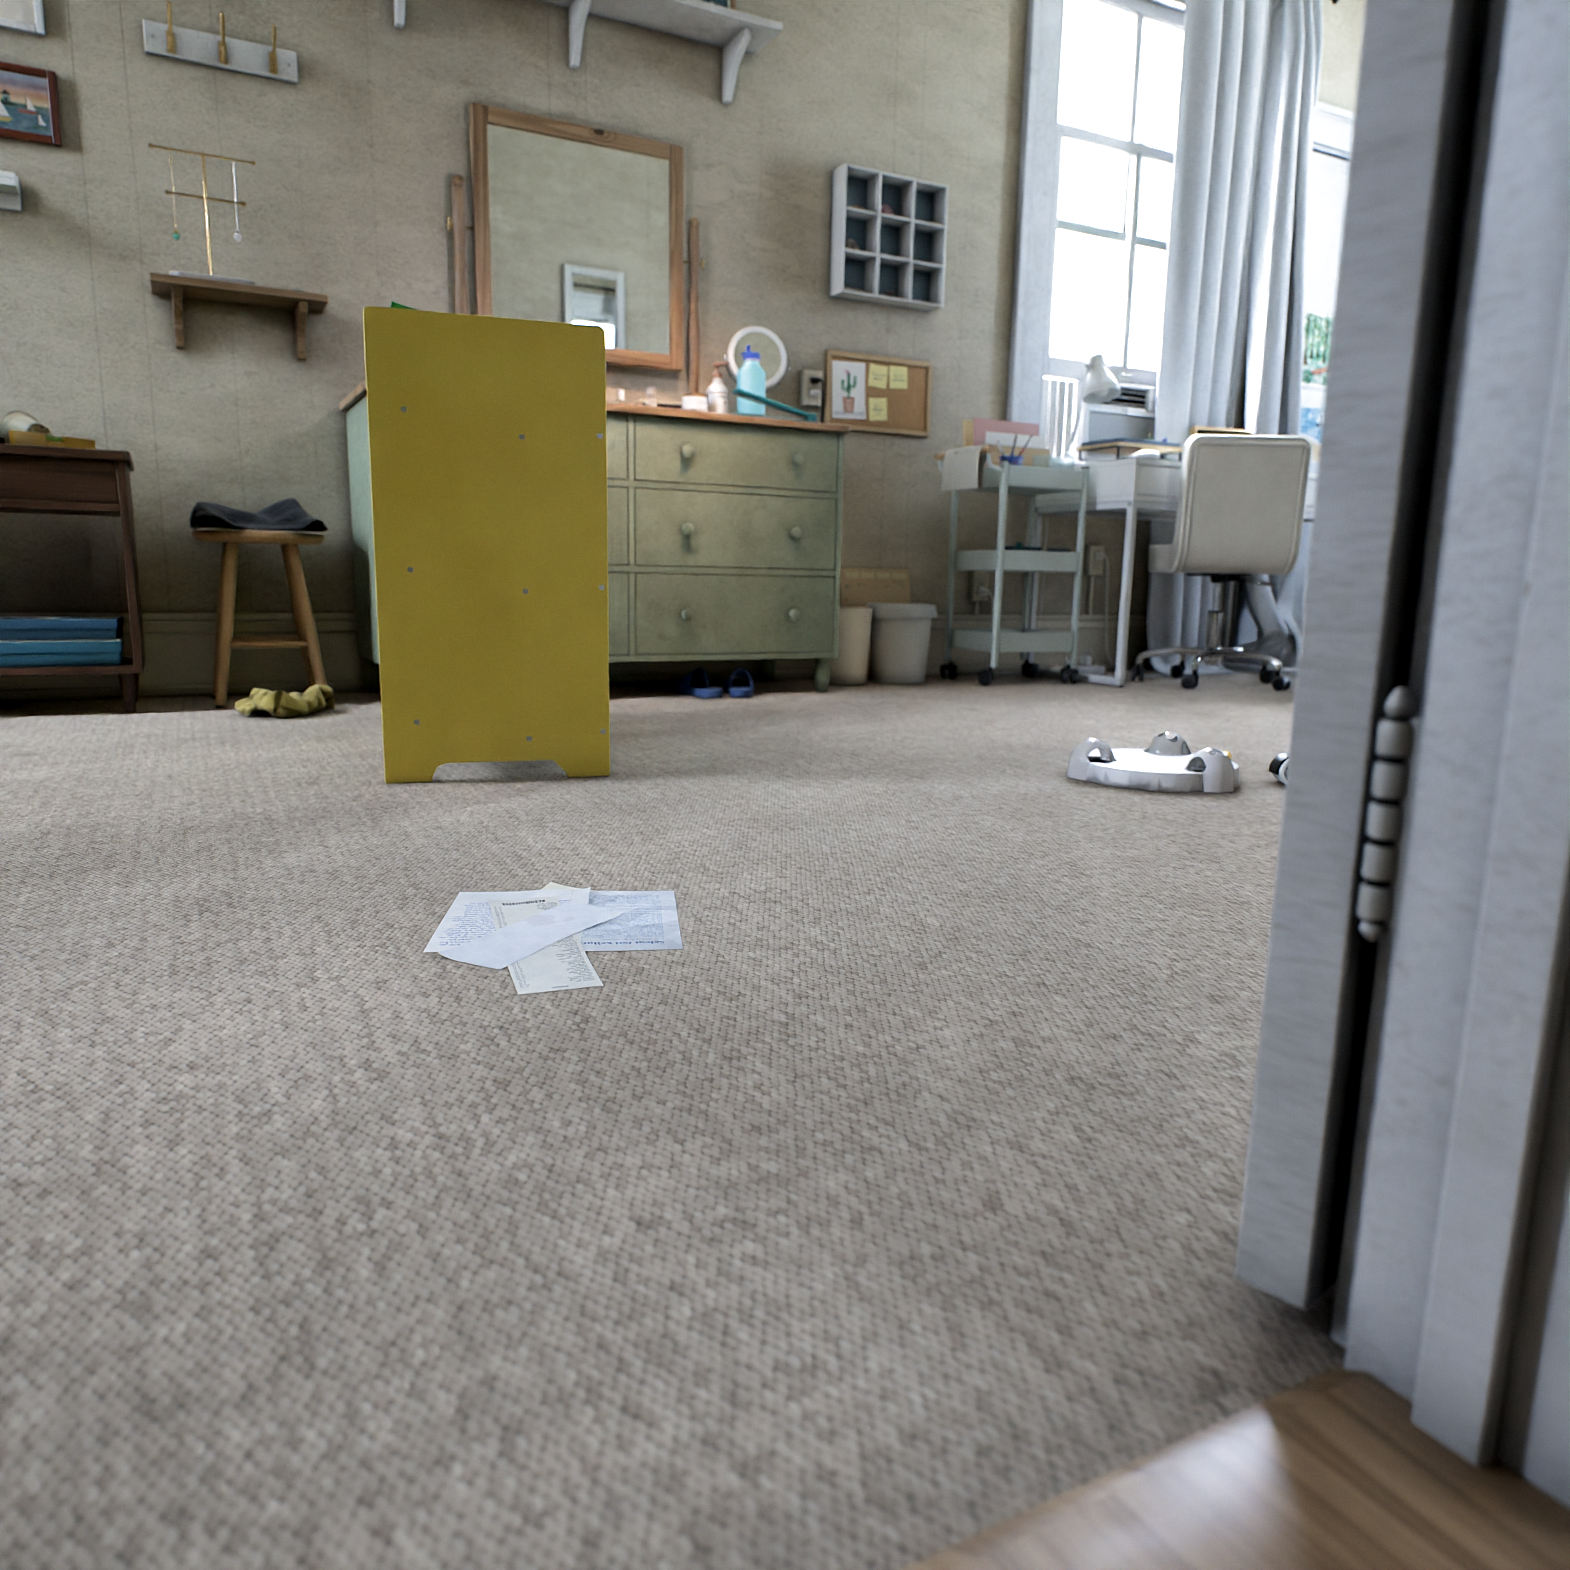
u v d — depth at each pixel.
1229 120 4.448
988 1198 0.671
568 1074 0.827
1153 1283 0.593
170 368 3.048
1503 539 0.438
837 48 3.772
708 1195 0.669
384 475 1.849
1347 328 0.483
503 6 3.277
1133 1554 0.416
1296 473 3.845
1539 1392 0.449
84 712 2.792
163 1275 0.584
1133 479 3.871
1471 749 0.454
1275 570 3.972
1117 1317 0.565
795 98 3.733
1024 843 1.585
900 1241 0.626
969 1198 0.671
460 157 3.292
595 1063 0.846
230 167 3.034
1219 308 4.621
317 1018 0.921
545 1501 0.446
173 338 3.040
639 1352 0.533
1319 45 4.539
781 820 1.705
